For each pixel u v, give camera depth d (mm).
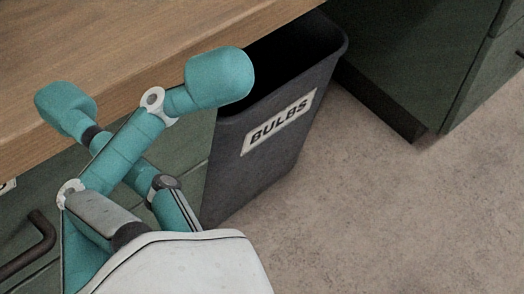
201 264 257
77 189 321
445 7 1618
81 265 301
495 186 1871
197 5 661
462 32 1618
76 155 649
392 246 1672
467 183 1853
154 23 632
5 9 599
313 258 1598
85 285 252
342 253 1626
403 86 1799
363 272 1609
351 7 1794
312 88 1485
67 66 578
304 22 1556
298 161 1756
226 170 1413
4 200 608
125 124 331
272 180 1661
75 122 383
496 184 1877
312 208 1681
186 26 640
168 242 256
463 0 1580
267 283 276
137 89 608
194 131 790
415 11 1675
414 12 1678
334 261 1607
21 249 671
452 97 1717
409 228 1717
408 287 1615
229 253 270
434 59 1701
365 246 1653
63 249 308
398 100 1831
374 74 1844
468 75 1663
